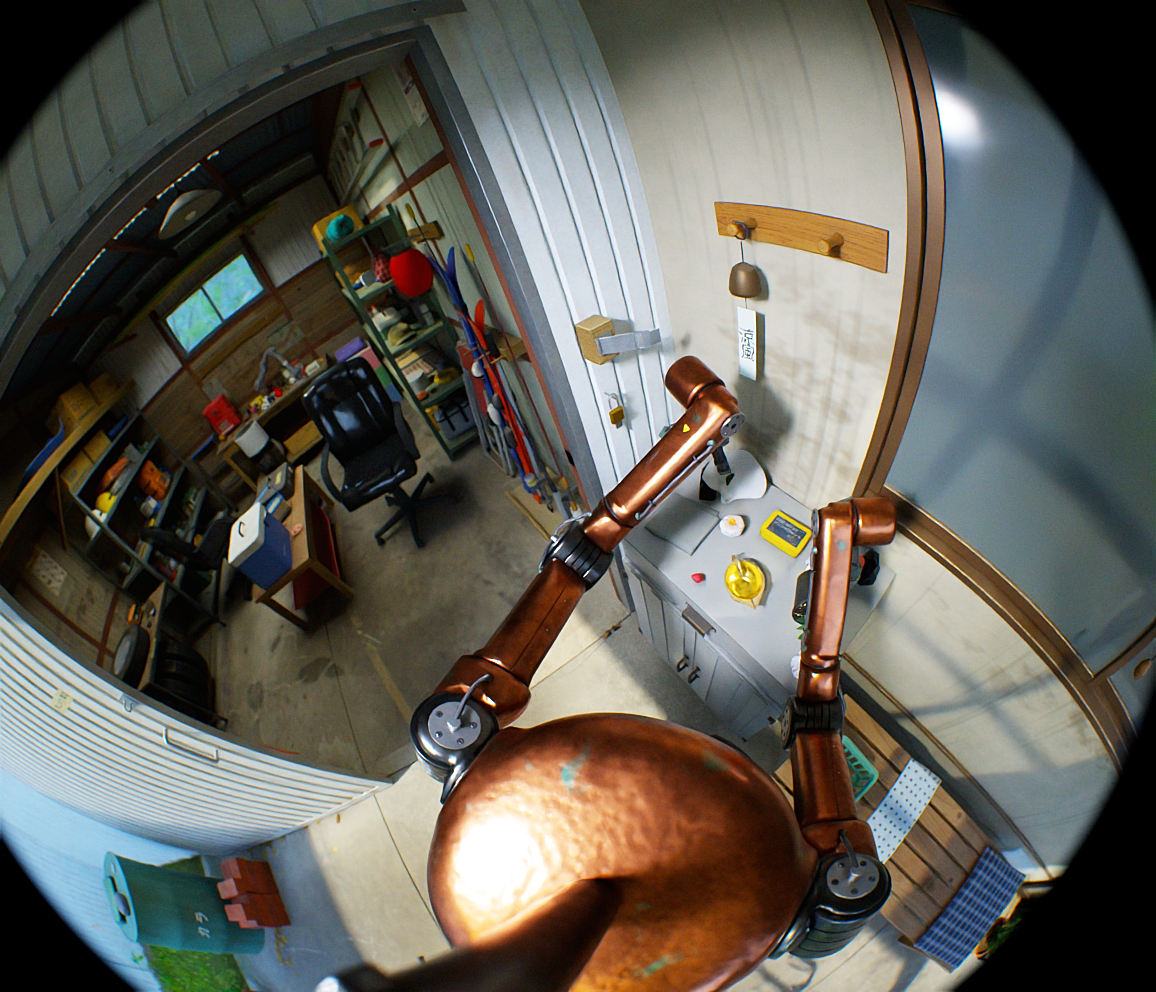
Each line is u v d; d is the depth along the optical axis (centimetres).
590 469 106.2
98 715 46.9
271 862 115.0
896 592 69.1
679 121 47.5
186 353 279.8
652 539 96.1
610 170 62.2
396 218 177.6
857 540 46.5
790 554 79.3
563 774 29.8
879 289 40.9
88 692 43.5
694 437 54.6
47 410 141.5
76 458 152.1
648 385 101.1
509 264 66.4
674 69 37.9
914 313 37.7
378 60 33.1
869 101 19.3
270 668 209.8
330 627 219.1
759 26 20.2
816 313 55.2
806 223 43.6
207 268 251.9
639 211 70.9
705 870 20.0
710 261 68.7
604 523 63.5
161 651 174.3
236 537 184.7
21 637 25.9
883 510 44.0
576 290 75.3
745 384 83.9
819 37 15.5
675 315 89.7
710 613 78.7
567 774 29.7
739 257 61.9
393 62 36.3
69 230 16.0
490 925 19.7
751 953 12.7
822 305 53.0
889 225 32.1
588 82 47.6
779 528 82.5
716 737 43.1
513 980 5.7
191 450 326.4
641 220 72.5
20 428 102.7
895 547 64.7
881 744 69.5
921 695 69.0
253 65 18.4
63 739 36.6
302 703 185.7
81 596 141.3
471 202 60.9
